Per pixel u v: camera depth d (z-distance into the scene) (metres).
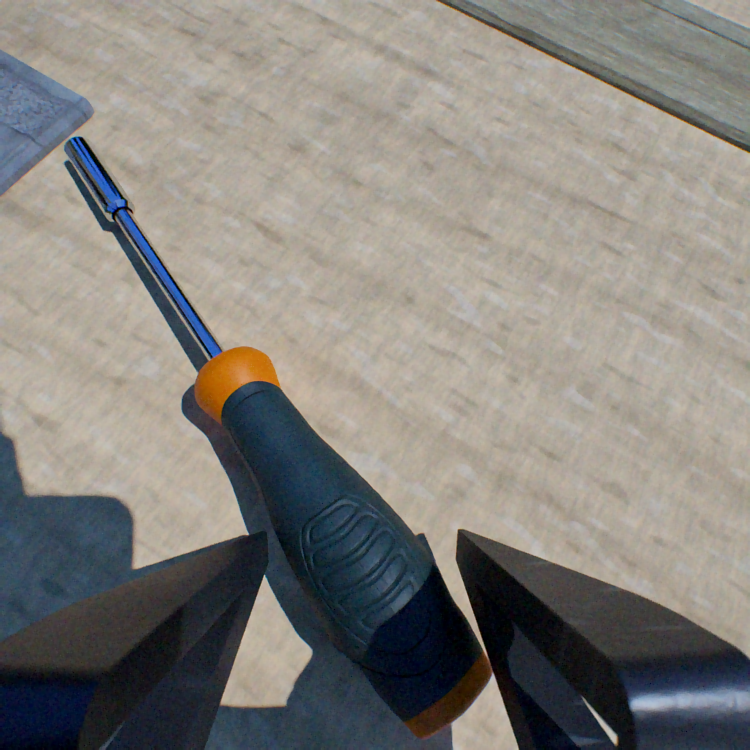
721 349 0.182
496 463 0.162
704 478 0.165
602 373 0.175
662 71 0.223
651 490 0.162
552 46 0.226
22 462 0.152
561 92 0.220
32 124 0.190
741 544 0.158
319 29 0.223
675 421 0.171
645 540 0.157
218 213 0.186
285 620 0.142
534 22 0.228
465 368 0.172
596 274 0.189
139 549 0.146
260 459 0.134
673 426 0.170
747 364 0.180
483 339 0.176
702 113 0.216
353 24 0.225
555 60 0.226
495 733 0.136
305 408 0.164
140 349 0.166
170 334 0.169
